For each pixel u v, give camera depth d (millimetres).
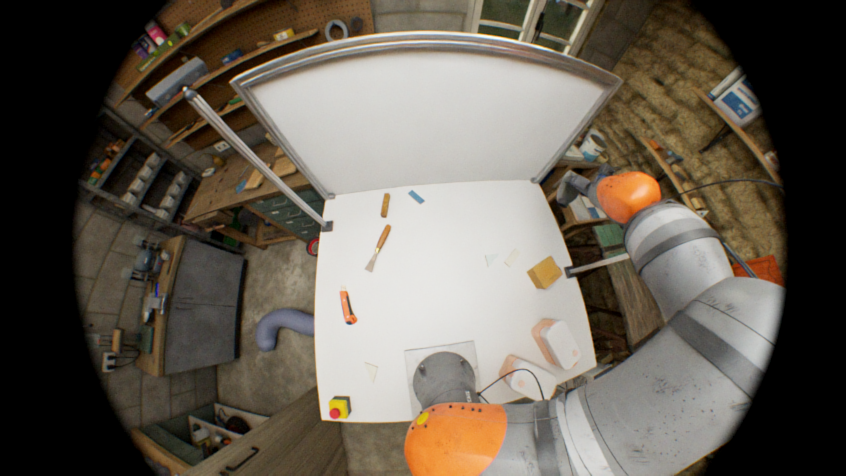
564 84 379
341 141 538
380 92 404
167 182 786
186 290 764
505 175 839
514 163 753
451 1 474
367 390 516
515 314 628
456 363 495
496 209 805
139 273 497
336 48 260
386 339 589
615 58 605
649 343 101
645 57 452
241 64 473
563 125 533
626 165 863
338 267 685
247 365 1119
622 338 684
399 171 739
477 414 192
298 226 1237
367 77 356
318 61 286
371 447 960
